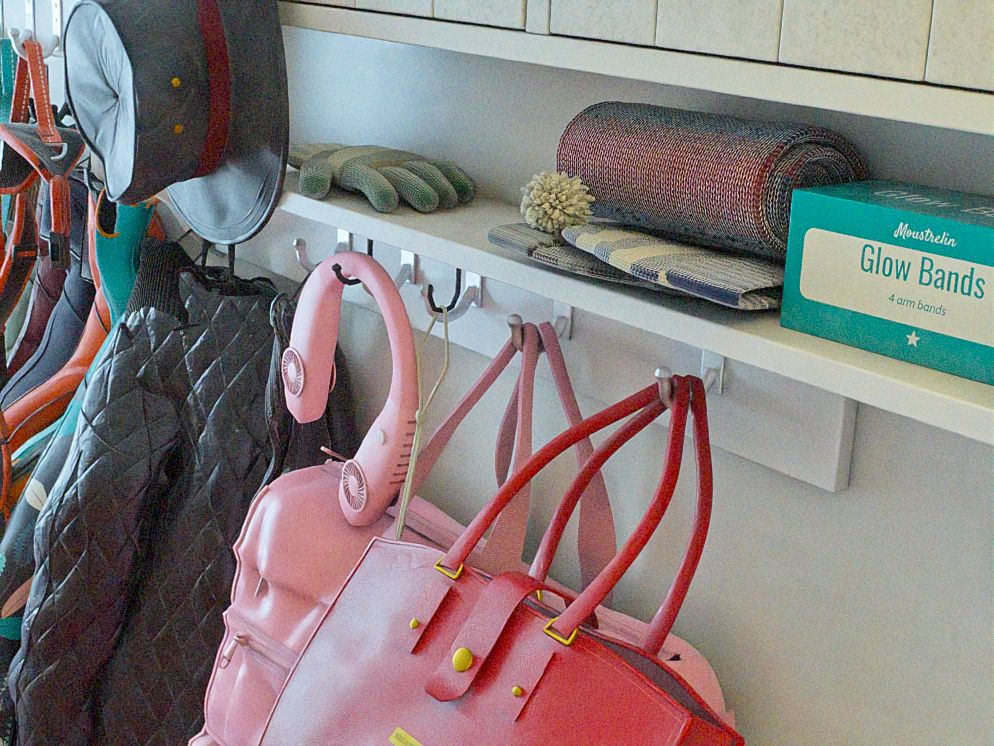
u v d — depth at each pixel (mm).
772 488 1118
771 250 958
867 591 1060
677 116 1014
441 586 1083
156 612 1665
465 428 1412
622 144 1023
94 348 1809
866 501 1050
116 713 1706
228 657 1350
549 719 973
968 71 771
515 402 1290
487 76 1304
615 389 1213
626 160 1018
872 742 1075
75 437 1644
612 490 1260
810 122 1034
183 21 1275
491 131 1310
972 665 998
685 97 1123
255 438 1582
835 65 837
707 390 1117
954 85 781
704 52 915
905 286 861
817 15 842
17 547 1773
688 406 1085
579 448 1230
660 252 975
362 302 1488
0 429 1801
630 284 1002
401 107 1410
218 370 1581
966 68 772
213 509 1595
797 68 862
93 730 1740
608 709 959
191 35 1274
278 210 1591
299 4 1265
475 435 1401
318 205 1278
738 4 886
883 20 808
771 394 1082
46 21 1739
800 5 850
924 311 854
